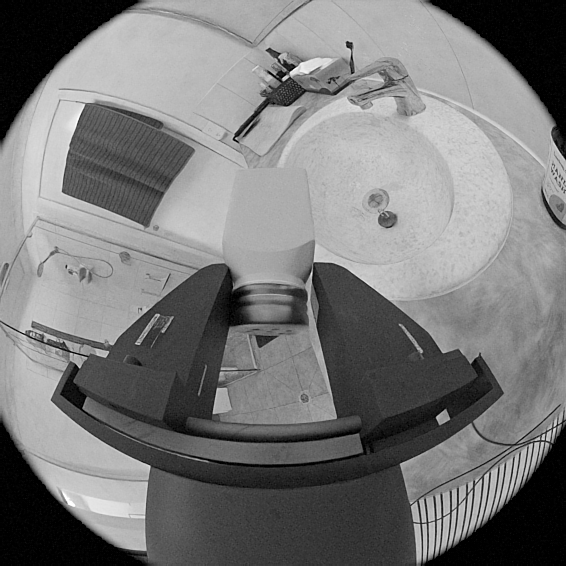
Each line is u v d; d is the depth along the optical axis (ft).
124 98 1.353
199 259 5.140
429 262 0.585
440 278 0.546
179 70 1.424
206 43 1.116
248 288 0.293
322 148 1.448
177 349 0.170
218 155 3.102
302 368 3.880
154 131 2.070
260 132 2.016
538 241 0.236
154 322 0.199
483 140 0.369
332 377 0.218
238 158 3.238
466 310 0.484
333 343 0.222
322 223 1.360
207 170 3.281
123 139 1.868
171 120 2.153
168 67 1.276
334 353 0.217
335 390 0.202
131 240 3.830
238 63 1.652
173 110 2.044
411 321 0.208
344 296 0.254
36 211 1.547
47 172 1.234
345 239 1.286
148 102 1.688
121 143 1.878
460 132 0.462
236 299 0.308
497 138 0.317
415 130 0.675
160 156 2.458
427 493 0.264
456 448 0.313
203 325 0.202
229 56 1.495
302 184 0.351
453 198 0.569
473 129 0.397
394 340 0.183
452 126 0.490
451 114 0.477
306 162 1.499
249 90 2.167
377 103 0.848
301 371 3.877
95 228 3.070
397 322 0.208
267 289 0.287
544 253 0.210
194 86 1.811
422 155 0.801
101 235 3.267
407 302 0.664
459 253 0.501
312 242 0.308
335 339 0.215
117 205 2.792
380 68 0.436
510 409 0.206
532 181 0.207
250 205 0.329
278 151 1.619
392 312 0.225
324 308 0.269
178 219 3.944
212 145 2.856
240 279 0.316
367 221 1.270
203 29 0.805
